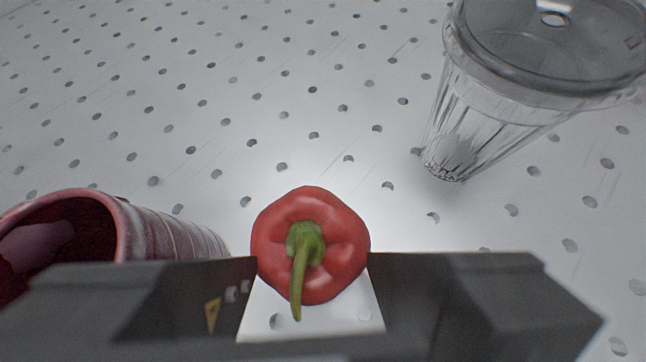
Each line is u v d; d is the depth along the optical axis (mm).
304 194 148
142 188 243
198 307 68
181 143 265
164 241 137
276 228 146
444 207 211
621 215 197
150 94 304
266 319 183
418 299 74
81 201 132
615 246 187
